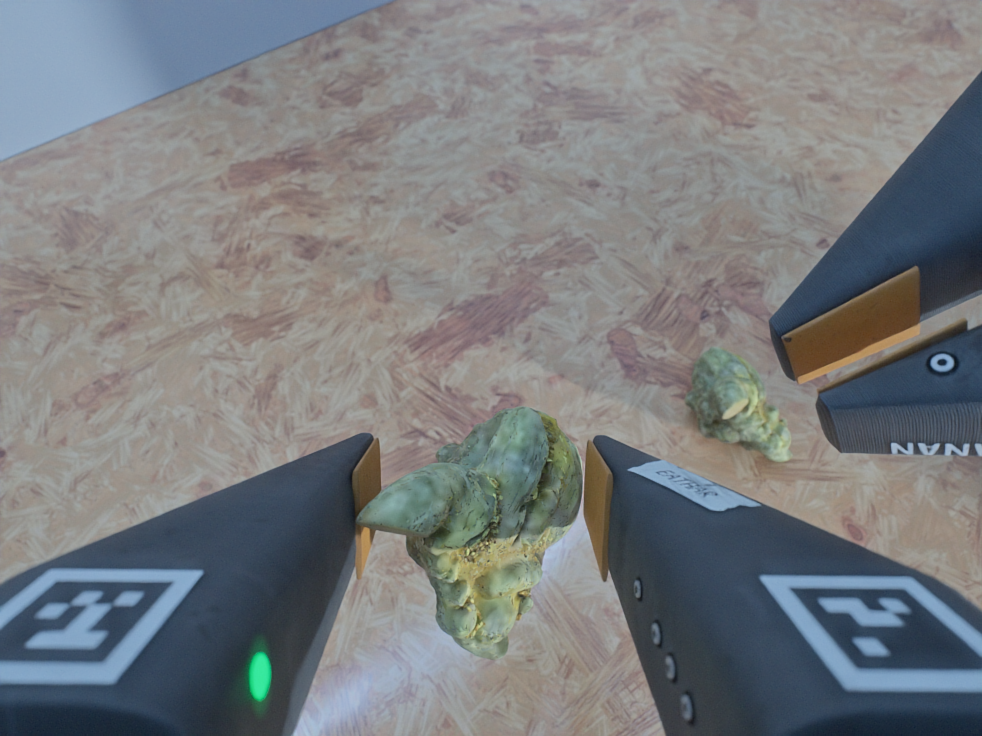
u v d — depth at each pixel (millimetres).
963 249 101
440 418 281
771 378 281
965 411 90
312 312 323
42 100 413
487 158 387
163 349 315
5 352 322
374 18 502
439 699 215
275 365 304
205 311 329
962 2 454
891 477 250
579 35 465
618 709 210
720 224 340
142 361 312
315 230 359
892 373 95
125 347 318
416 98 431
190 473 273
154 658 59
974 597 222
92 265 355
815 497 247
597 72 434
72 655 58
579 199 359
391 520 109
